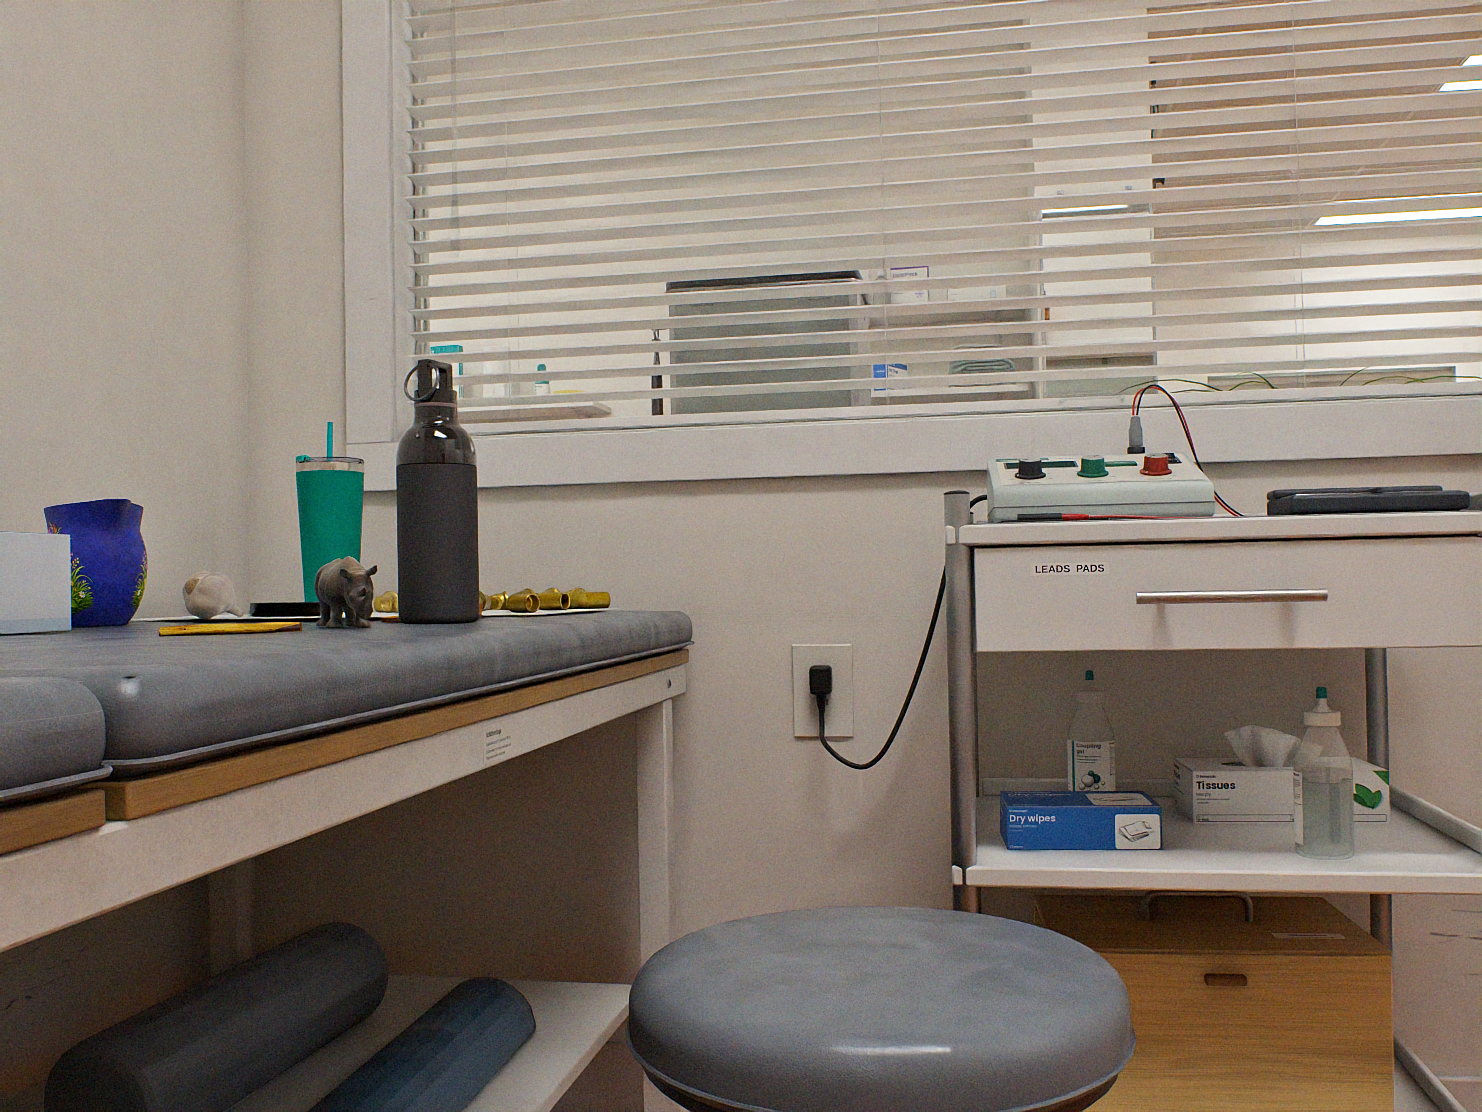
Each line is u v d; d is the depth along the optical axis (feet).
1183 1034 4.281
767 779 5.879
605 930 6.012
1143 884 4.053
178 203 5.841
